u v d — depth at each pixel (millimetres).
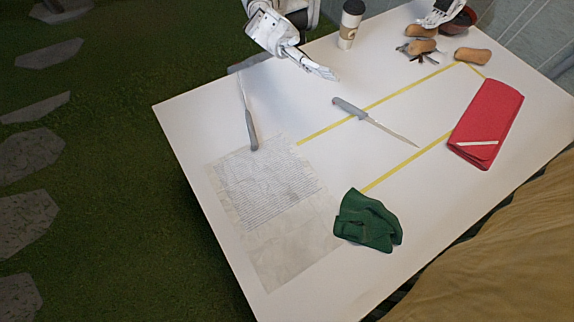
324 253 631
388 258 634
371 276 613
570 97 919
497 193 730
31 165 1524
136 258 1322
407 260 634
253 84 872
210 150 747
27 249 1316
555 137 833
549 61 1174
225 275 1307
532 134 834
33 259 1296
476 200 717
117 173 1530
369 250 640
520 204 625
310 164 742
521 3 1152
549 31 1122
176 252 1335
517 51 1256
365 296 592
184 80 1891
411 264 630
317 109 837
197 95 838
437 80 925
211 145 755
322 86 884
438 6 859
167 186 1496
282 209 676
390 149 780
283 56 654
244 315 1231
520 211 596
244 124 795
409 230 668
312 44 980
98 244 1344
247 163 733
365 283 605
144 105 1764
